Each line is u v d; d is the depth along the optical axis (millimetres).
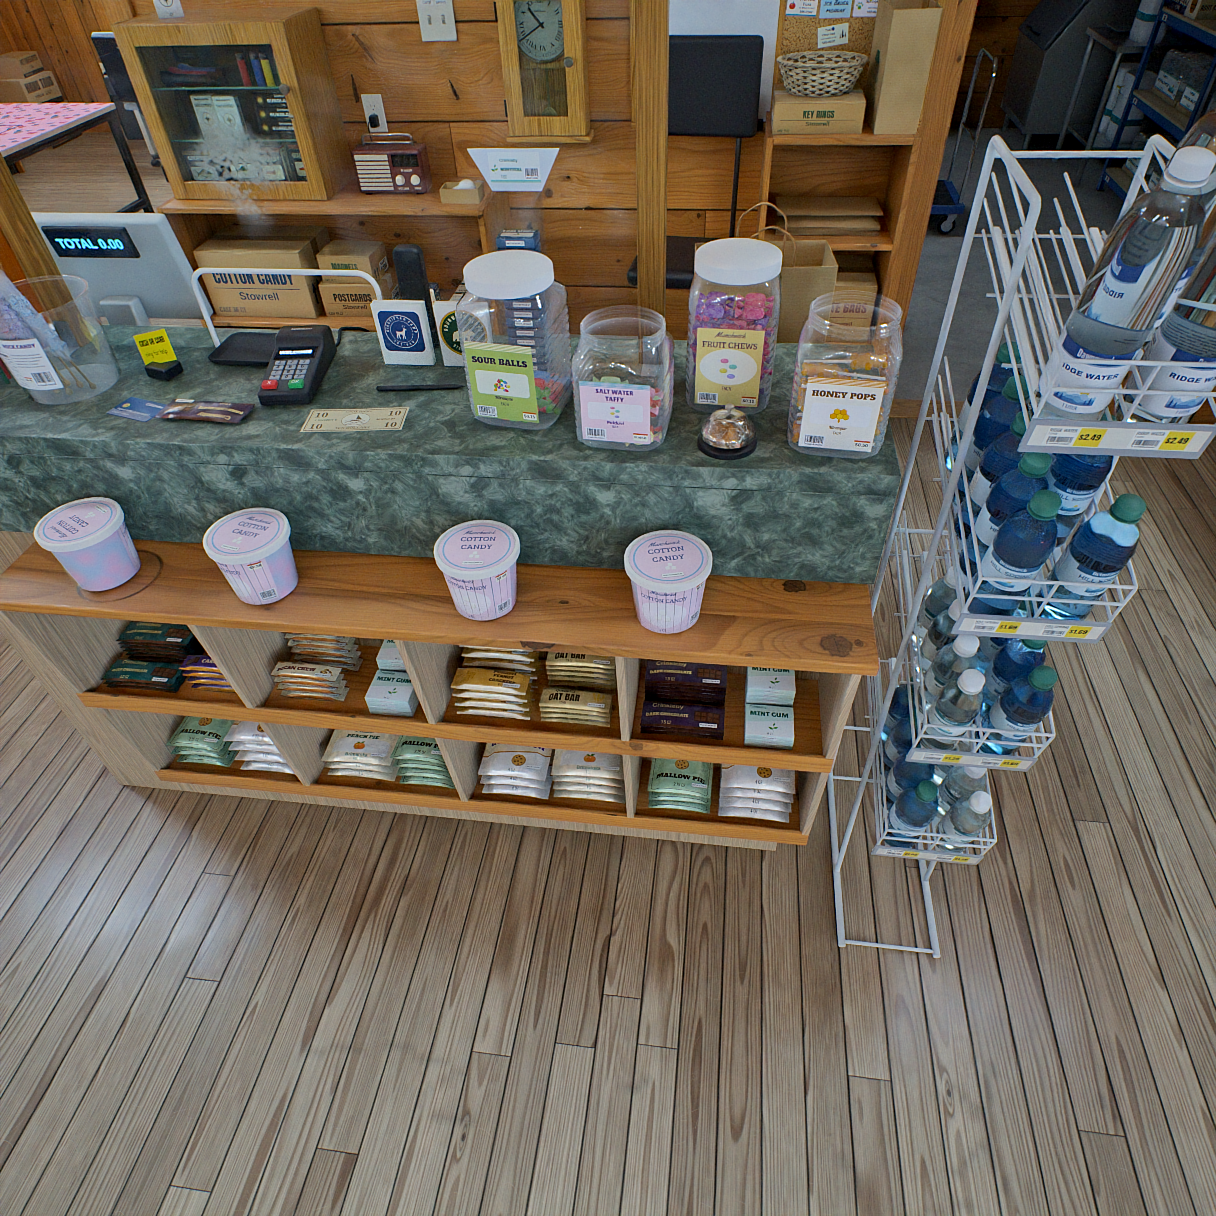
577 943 1809
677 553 1166
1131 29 4860
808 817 1542
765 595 1254
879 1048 1632
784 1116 1553
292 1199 1486
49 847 2032
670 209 2901
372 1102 1595
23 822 2087
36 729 2308
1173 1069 1586
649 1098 1583
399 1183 1498
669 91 2536
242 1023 1711
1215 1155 1483
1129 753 2117
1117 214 4895
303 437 1237
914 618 1347
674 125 2597
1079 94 5456
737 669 1534
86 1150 1554
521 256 1154
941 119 2590
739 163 2641
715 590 1267
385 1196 1484
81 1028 1716
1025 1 5772
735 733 1439
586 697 1441
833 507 1159
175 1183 1510
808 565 1237
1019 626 1109
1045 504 961
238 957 1813
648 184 1171
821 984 1726
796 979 1735
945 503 1194
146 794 2136
